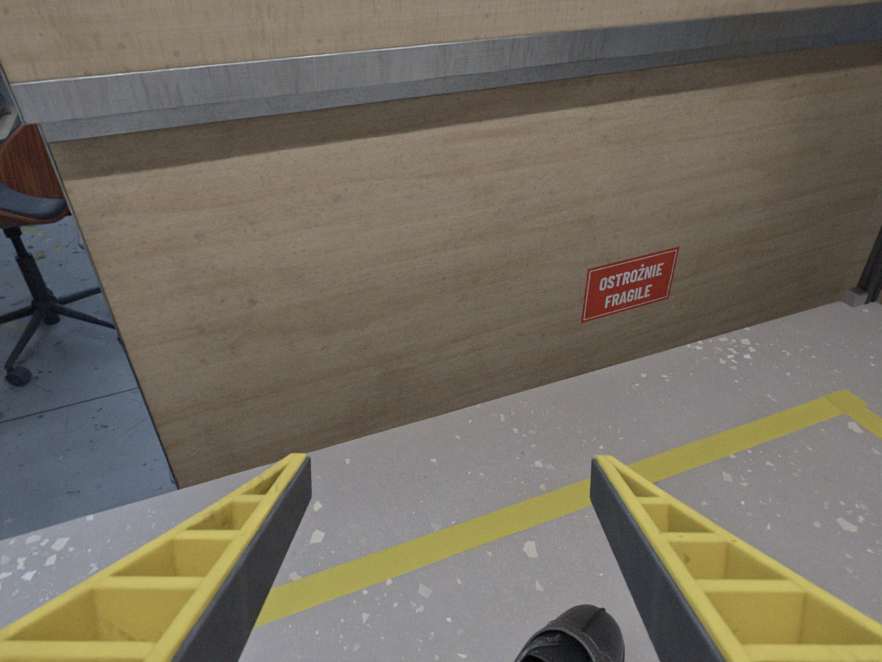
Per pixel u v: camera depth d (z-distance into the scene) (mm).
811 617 94
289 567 477
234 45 485
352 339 750
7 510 1518
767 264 1017
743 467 556
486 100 662
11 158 1599
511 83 662
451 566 476
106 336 2126
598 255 848
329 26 506
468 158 689
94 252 577
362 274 709
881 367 673
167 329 646
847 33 825
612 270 874
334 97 593
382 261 711
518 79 663
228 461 767
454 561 480
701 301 995
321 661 417
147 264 603
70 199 546
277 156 601
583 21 598
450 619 441
